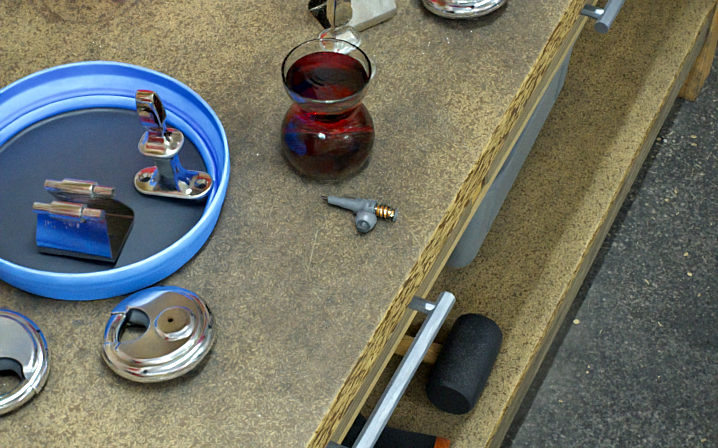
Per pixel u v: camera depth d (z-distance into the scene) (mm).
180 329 938
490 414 1705
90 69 1071
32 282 965
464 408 1683
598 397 1981
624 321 2054
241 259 1004
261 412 933
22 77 1105
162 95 1070
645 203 2178
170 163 1005
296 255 1006
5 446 919
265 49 1122
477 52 1119
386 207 1019
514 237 1857
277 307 981
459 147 1063
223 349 961
